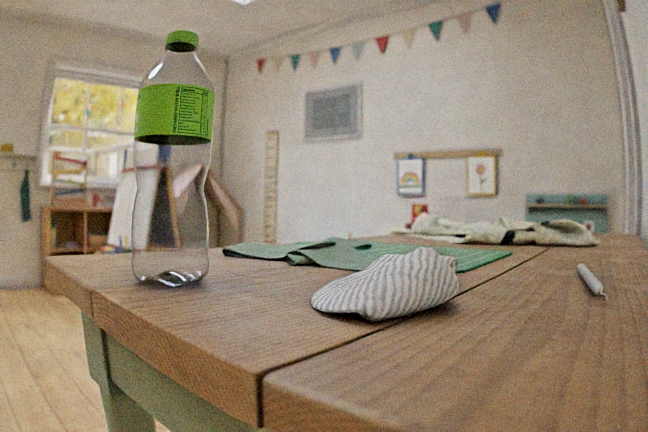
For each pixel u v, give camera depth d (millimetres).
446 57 3182
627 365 131
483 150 2978
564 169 2606
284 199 4279
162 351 200
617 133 2340
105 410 374
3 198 2941
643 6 424
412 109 3386
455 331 209
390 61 3516
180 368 189
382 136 3568
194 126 303
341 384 145
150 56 4129
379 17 3582
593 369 136
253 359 168
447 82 3184
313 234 4033
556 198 2606
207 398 175
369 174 3647
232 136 4834
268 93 4465
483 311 249
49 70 3212
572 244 635
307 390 141
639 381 114
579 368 140
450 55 3159
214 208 4870
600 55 2380
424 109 3317
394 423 117
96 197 3529
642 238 862
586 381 126
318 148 4010
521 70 2791
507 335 196
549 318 220
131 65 3958
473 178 3029
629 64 915
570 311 230
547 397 120
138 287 291
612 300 245
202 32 4113
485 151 2979
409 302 235
